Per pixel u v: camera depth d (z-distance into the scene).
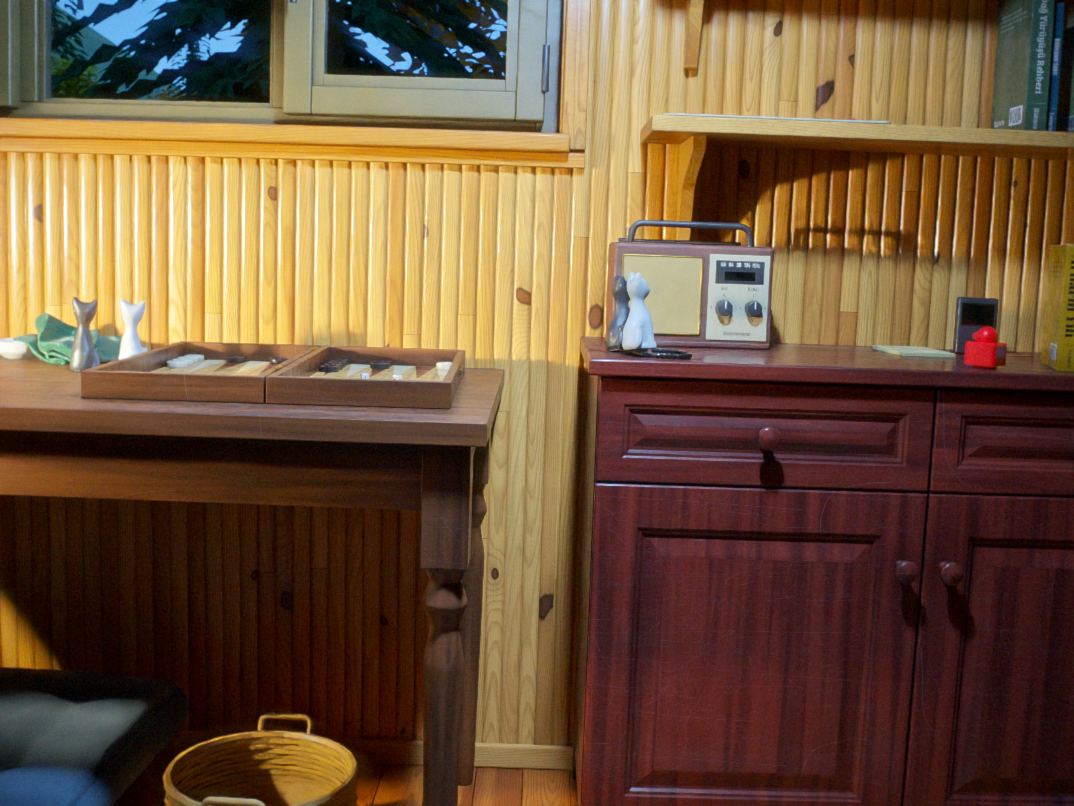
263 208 2.076
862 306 2.094
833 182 2.068
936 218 2.079
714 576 1.737
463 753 2.101
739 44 2.038
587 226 2.081
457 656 1.522
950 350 2.040
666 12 2.032
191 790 1.815
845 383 1.686
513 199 2.074
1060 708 1.761
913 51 2.039
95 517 2.146
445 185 2.071
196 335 2.104
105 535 2.150
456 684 1.524
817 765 1.773
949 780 1.778
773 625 1.746
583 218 2.076
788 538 1.736
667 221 1.937
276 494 1.501
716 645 1.750
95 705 1.870
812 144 1.958
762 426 1.711
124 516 2.145
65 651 2.179
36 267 2.089
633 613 1.745
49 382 1.691
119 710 1.861
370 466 1.496
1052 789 1.782
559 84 2.130
